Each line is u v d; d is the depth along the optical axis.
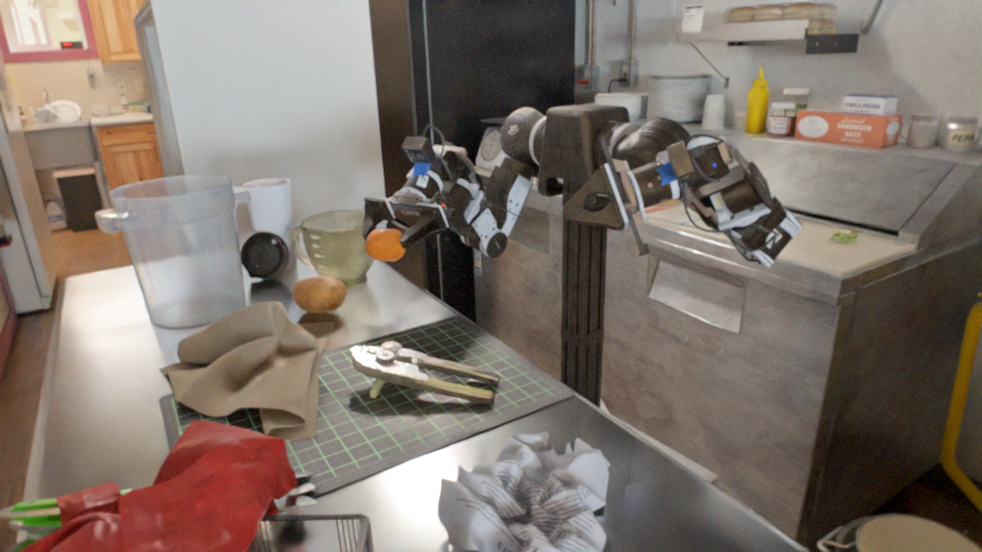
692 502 0.572
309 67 1.824
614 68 2.725
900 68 1.740
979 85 1.585
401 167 2.534
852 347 1.299
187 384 0.801
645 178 0.805
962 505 1.824
